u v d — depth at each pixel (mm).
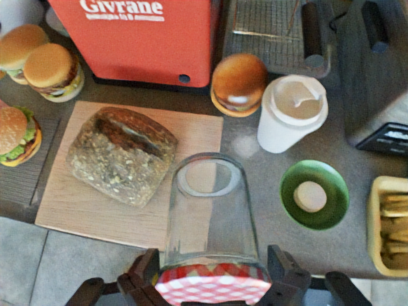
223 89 415
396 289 1122
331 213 383
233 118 470
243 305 104
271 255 158
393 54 306
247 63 409
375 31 322
